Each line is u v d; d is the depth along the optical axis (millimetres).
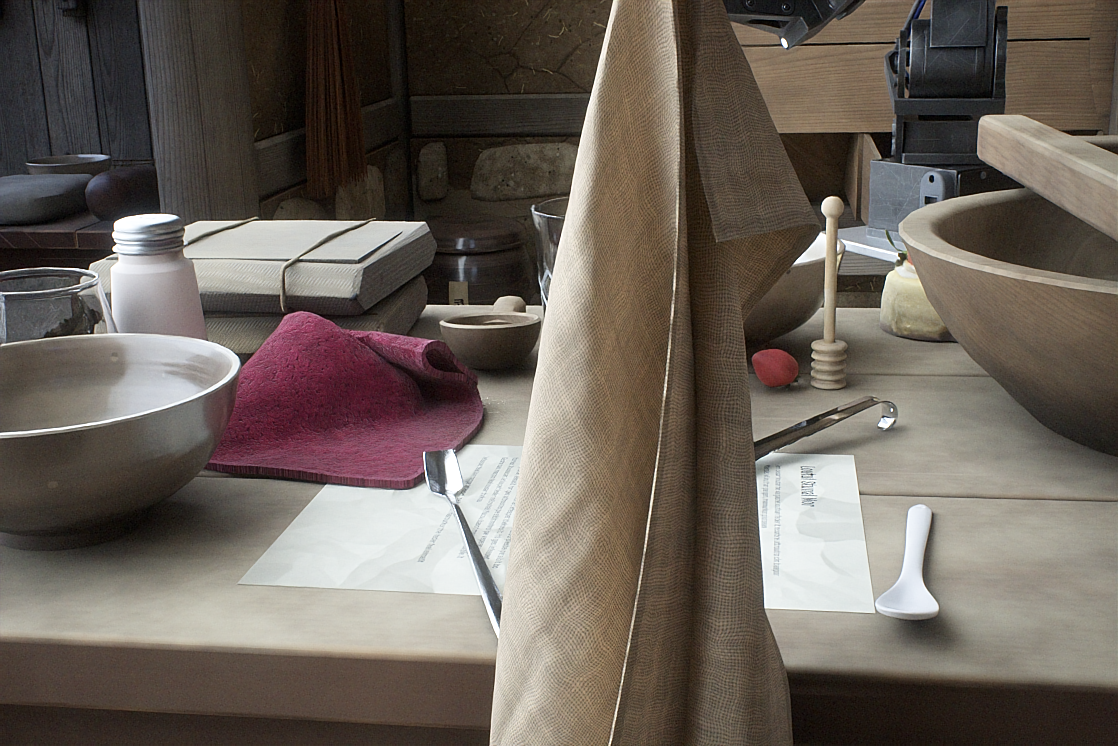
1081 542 574
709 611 408
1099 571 546
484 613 525
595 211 404
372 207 2812
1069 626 501
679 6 401
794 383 808
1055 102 2175
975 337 674
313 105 2329
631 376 428
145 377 681
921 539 569
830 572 552
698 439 412
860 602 525
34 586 560
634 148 411
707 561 408
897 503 622
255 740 565
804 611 519
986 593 530
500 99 3053
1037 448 688
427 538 597
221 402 595
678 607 416
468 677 496
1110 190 638
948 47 1088
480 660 494
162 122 2081
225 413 604
